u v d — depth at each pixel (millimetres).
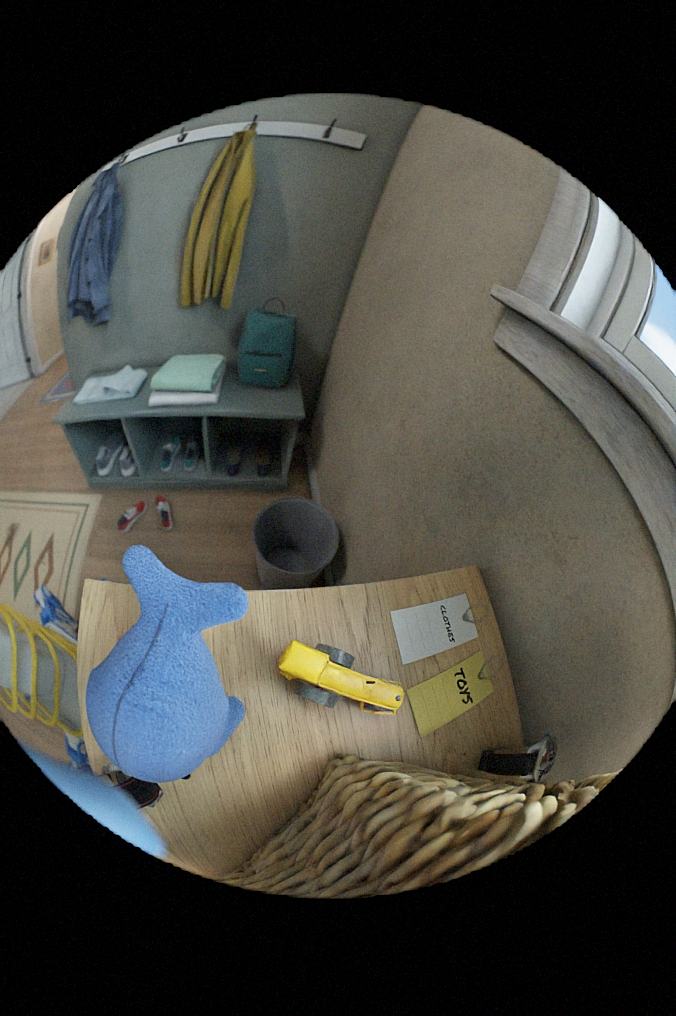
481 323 298
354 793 89
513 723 178
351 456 827
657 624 69
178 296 707
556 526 215
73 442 740
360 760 138
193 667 112
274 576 765
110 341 731
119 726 57
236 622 208
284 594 237
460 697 200
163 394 735
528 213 129
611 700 85
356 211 559
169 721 75
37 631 264
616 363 104
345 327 888
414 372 487
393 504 578
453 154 152
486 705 195
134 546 133
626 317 108
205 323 841
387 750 158
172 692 92
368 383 704
